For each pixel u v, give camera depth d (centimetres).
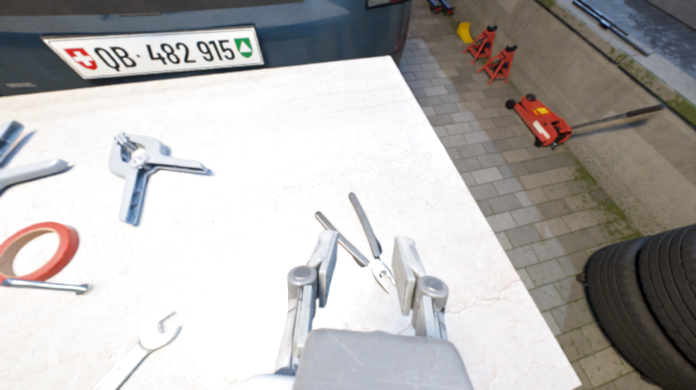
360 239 45.4
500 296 42.2
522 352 38.2
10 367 32.6
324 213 47.4
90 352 34.1
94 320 35.9
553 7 156.3
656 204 128.0
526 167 153.9
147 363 33.9
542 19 166.6
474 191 141.5
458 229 47.9
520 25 182.6
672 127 117.6
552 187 147.4
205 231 43.8
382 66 72.9
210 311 37.7
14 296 36.7
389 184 52.0
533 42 175.4
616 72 134.0
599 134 146.8
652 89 120.0
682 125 114.4
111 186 46.8
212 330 36.5
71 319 35.8
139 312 36.9
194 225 44.2
